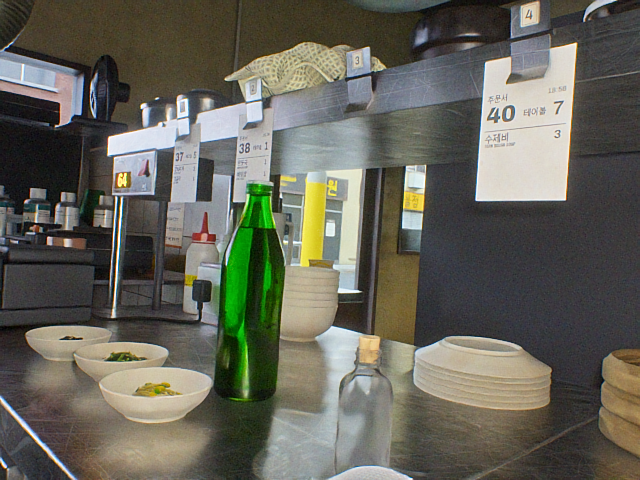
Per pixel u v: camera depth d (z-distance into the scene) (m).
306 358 0.751
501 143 0.446
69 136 1.992
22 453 0.436
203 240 1.081
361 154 0.826
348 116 0.579
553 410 0.582
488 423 0.523
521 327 0.982
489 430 0.503
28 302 0.825
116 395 0.445
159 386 0.480
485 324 1.037
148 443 0.418
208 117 0.789
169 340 0.808
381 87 0.547
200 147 0.868
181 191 0.835
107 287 1.911
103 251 1.282
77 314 0.879
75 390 0.536
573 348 0.912
